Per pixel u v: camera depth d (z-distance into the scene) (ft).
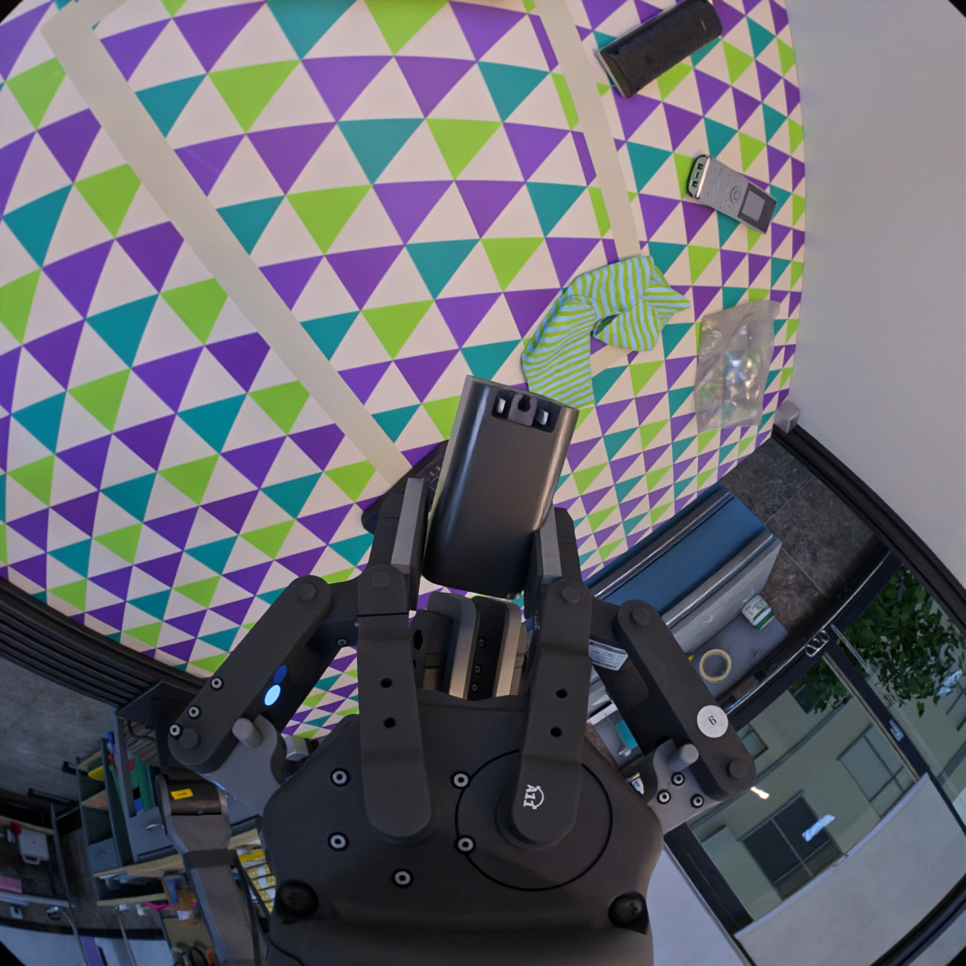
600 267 1.274
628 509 2.269
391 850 0.223
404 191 0.906
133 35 0.382
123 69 0.425
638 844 0.233
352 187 0.850
